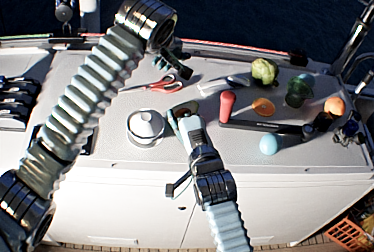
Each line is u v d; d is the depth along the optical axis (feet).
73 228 3.318
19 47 2.781
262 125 2.804
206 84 3.036
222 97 2.483
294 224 4.006
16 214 0.923
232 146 2.709
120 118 2.560
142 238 3.786
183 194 2.741
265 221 3.698
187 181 2.551
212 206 1.655
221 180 1.696
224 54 3.548
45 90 2.499
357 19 3.242
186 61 3.225
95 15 3.482
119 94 2.714
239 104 3.041
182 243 4.137
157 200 2.794
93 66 1.114
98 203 2.736
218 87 3.055
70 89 1.098
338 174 2.876
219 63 3.345
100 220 3.125
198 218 3.314
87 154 2.250
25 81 2.420
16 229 0.864
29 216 0.953
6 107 2.207
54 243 3.920
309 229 4.370
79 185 2.394
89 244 3.940
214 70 3.251
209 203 1.664
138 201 2.773
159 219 3.225
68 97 1.103
